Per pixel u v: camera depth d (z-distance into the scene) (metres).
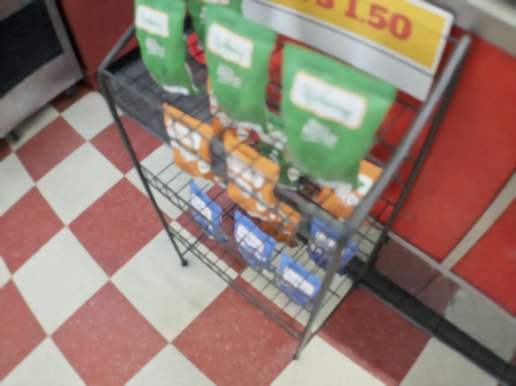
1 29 1.133
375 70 0.540
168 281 1.144
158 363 0.990
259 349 1.011
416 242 0.826
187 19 1.954
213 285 1.133
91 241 1.235
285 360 0.989
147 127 1.543
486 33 0.378
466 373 0.905
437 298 0.903
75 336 1.033
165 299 1.109
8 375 0.935
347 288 1.107
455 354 0.947
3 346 0.994
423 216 0.751
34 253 1.209
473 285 0.760
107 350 1.010
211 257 1.189
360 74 0.330
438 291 0.879
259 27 0.388
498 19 0.351
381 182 0.362
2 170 1.457
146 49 0.527
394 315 1.044
